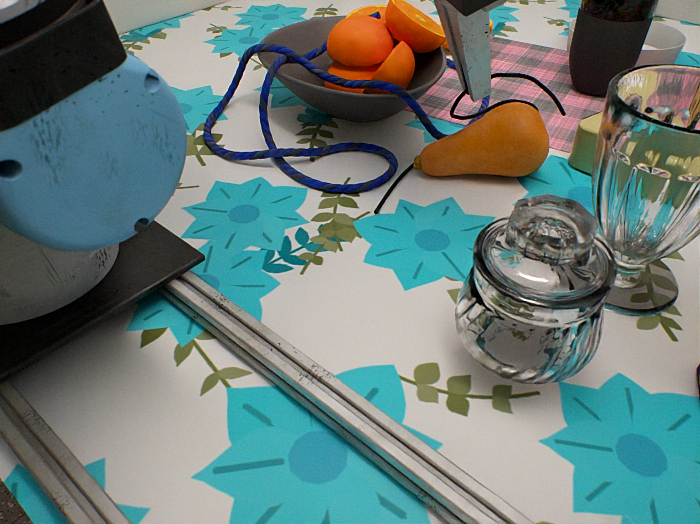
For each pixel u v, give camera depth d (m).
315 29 0.700
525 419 0.364
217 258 0.477
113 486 0.331
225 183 0.558
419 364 0.396
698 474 0.337
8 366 0.361
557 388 0.381
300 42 0.689
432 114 0.659
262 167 0.579
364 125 0.643
